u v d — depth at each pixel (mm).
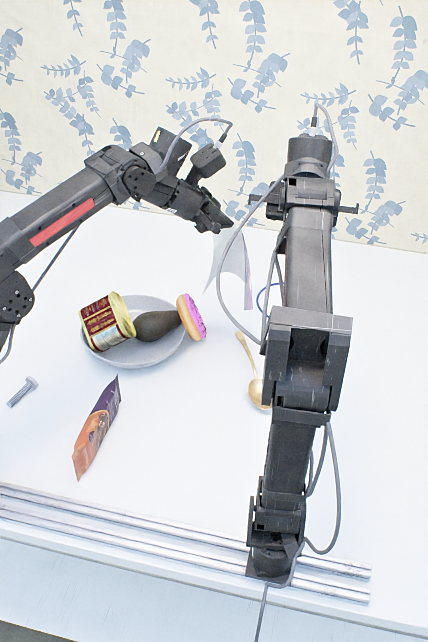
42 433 1130
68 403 1187
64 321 1364
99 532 966
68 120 1587
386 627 929
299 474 776
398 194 1511
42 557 1524
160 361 1237
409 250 1605
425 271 1542
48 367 1257
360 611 898
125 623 1409
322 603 907
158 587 1476
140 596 1458
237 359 1289
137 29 1395
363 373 1268
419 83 1331
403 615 895
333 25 1295
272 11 1305
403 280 1511
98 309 1237
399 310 1424
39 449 1103
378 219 1568
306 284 684
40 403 1184
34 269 1505
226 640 1386
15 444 1110
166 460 1094
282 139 1489
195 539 964
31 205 876
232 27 1345
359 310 1420
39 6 1410
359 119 1414
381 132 1421
